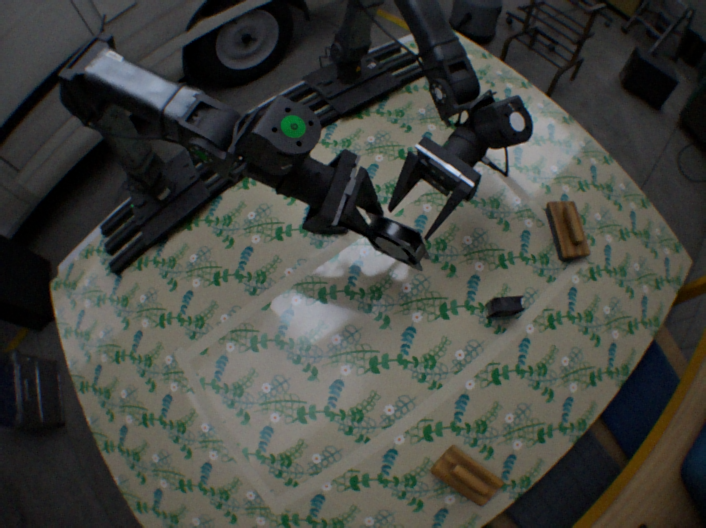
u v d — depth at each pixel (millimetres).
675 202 1446
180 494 499
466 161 452
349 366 584
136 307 644
